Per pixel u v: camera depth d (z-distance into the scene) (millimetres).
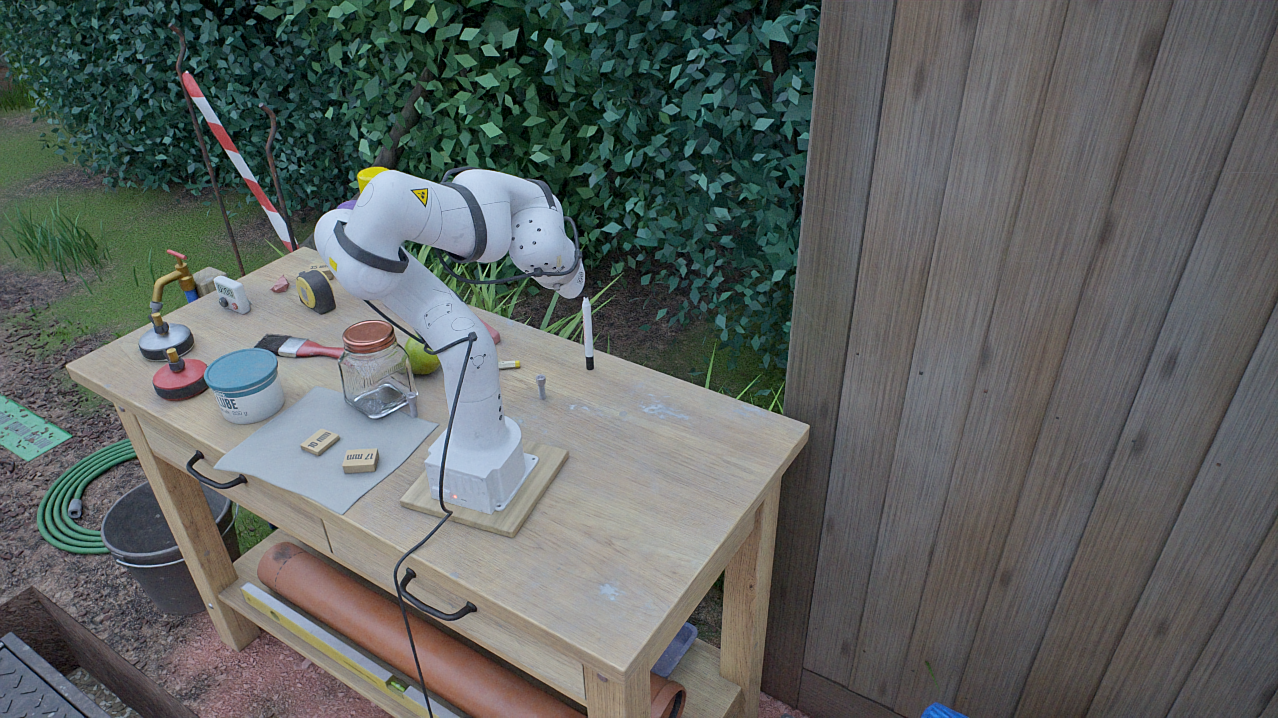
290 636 1952
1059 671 1532
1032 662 1561
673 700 1759
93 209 4361
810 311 1442
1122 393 1227
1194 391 1170
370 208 1051
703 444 1462
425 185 1084
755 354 3202
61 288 3708
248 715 2027
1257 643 1301
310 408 1562
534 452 1431
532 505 1337
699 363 3162
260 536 2496
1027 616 1513
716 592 2300
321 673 2117
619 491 1373
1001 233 1210
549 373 1639
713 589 2309
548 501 1358
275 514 1593
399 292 1255
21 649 2187
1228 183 1027
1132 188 1087
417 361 1596
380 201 1048
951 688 1705
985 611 1554
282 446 1477
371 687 1841
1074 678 1524
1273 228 1028
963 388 1363
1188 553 1288
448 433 1127
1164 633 1379
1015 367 1295
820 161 1299
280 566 1988
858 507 1602
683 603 1219
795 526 1712
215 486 1571
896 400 1442
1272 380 1108
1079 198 1130
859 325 1404
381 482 1401
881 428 1486
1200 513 1247
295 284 1936
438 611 1328
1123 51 1023
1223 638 1325
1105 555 1367
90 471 2713
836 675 1876
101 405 3017
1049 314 1228
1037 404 1307
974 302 1281
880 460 1522
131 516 2273
